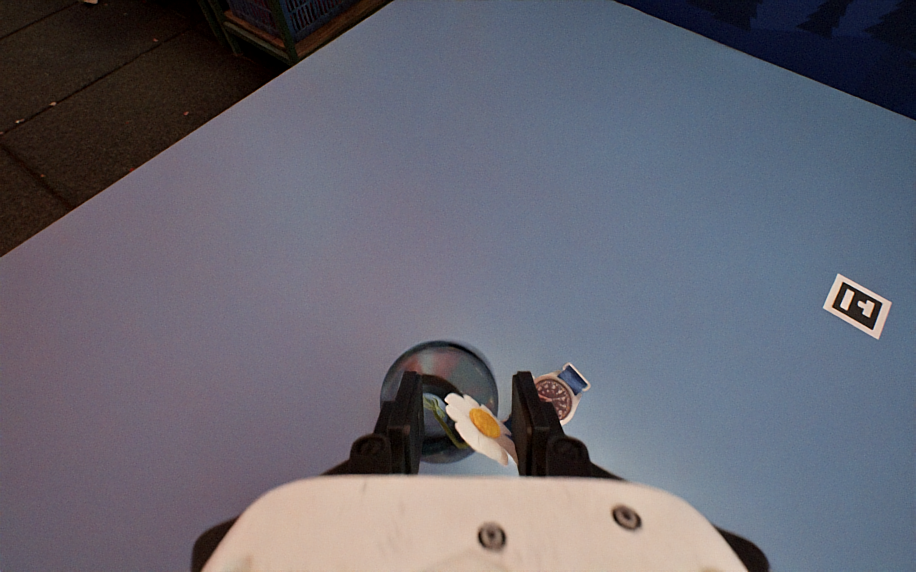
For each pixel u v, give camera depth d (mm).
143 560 285
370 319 370
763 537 292
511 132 483
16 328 365
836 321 371
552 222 422
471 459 316
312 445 320
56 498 302
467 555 69
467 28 580
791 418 331
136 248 405
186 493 304
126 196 435
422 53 553
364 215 425
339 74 531
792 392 341
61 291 382
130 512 298
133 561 284
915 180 450
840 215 427
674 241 411
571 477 105
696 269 396
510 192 440
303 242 409
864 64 490
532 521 75
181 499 302
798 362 353
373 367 349
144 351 355
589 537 71
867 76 495
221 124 487
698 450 319
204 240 410
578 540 71
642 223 422
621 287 387
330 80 526
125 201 432
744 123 492
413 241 410
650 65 543
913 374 348
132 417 329
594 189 443
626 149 471
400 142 474
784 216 427
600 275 393
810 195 440
